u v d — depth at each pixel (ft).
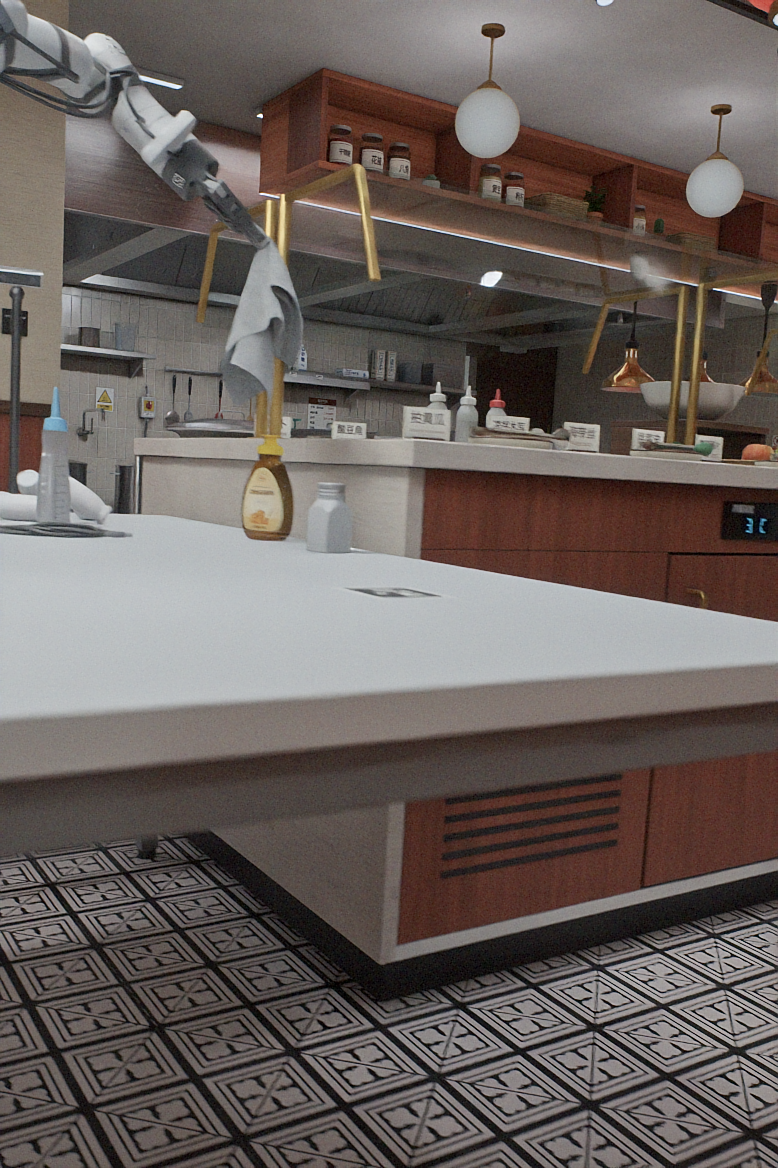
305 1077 4.861
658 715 2.221
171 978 5.724
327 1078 4.863
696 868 6.511
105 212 16.238
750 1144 4.547
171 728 1.607
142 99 4.866
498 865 5.644
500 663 2.126
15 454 6.615
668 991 5.896
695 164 17.669
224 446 6.746
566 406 36.354
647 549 5.965
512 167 17.415
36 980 5.618
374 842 5.335
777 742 2.444
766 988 5.998
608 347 34.619
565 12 12.263
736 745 2.367
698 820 6.467
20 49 4.063
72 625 2.301
